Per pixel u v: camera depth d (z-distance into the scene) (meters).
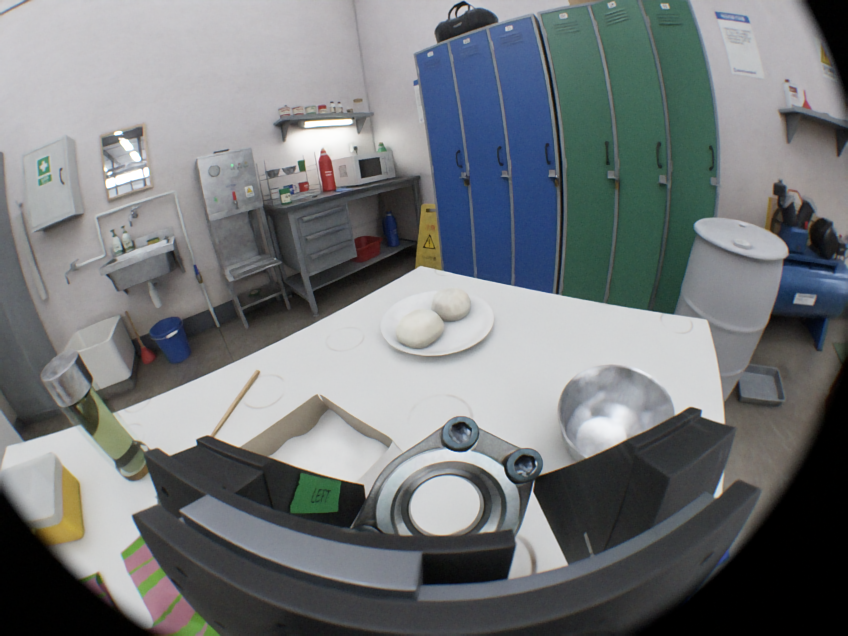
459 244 1.911
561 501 0.053
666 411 0.130
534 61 1.157
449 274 0.660
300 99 2.248
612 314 0.366
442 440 0.103
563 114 1.156
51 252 0.846
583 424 0.200
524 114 1.312
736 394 0.348
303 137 2.327
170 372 1.261
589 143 1.105
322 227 1.931
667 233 0.897
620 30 0.733
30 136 0.582
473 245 1.826
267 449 0.198
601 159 1.083
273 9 1.859
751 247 0.337
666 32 0.582
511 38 1.190
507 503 0.068
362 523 0.076
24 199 0.619
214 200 1.606
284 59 2.062
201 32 1.475
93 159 1.078
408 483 0.087
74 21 0.571
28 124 0.540
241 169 1.723
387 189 2.335
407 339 0.393
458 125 1.636
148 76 1.270
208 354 1.494
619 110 0.926
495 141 1.493
